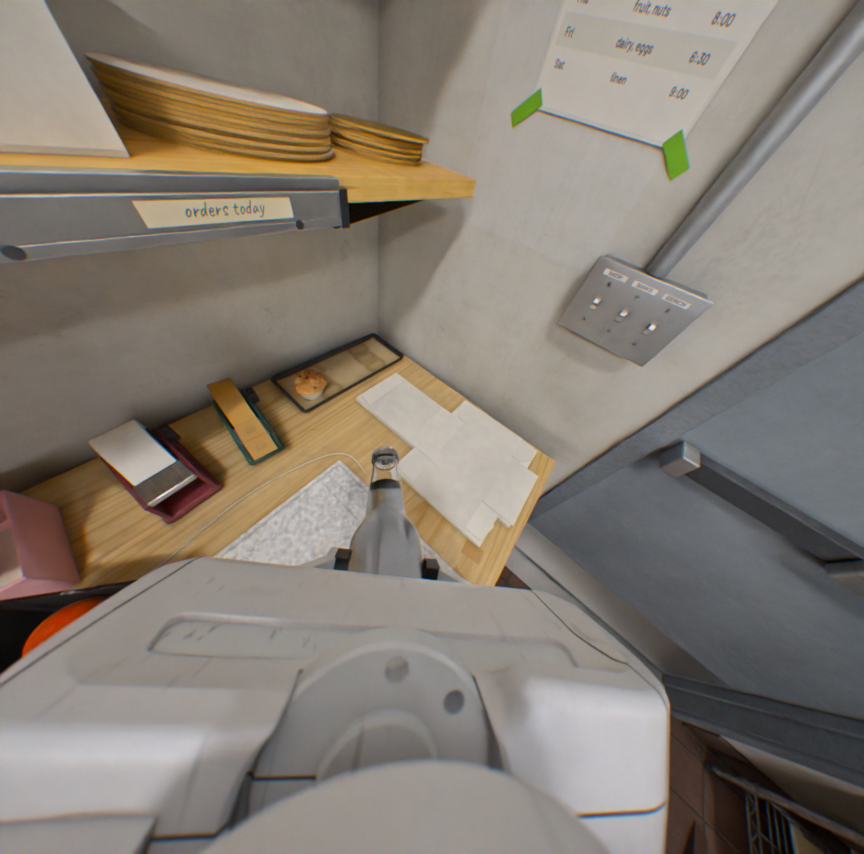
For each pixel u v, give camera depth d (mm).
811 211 281
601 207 383
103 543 390
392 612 99
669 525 714
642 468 672
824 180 267
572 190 393
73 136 157
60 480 431
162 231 179
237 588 96
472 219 507
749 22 247
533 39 337
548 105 359
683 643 942
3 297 312
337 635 86
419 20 397
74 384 402
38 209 139
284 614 88
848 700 662
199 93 203
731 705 899
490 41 362
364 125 339
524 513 550
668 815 889
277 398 619
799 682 724
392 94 476
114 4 264
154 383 483
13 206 134
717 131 290
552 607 123
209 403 589
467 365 729
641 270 380
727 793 947
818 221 281
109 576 369
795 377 420
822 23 230
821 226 282
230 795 51
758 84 262
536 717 63
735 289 344
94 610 76
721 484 546
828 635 606
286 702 60
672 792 924
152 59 297
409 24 407
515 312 555
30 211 138
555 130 369
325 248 587
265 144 237
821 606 582
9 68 134
